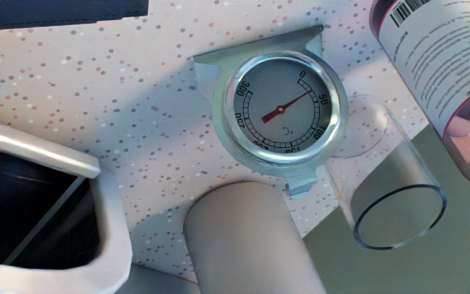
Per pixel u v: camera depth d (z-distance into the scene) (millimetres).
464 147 353
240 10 357
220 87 364
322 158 361
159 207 434
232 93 356
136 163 405
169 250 463
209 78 379
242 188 432
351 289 591
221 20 358
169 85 375
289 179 358
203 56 366
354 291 590
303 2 364
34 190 375
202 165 421
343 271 599
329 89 360
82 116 373
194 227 431
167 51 361
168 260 470
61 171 373
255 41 370
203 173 425
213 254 413
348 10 375
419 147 576
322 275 607
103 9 328
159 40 355
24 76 348
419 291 561
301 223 482
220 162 423
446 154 557
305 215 477
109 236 359
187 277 487
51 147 358
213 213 425
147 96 376
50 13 320
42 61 345
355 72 405
